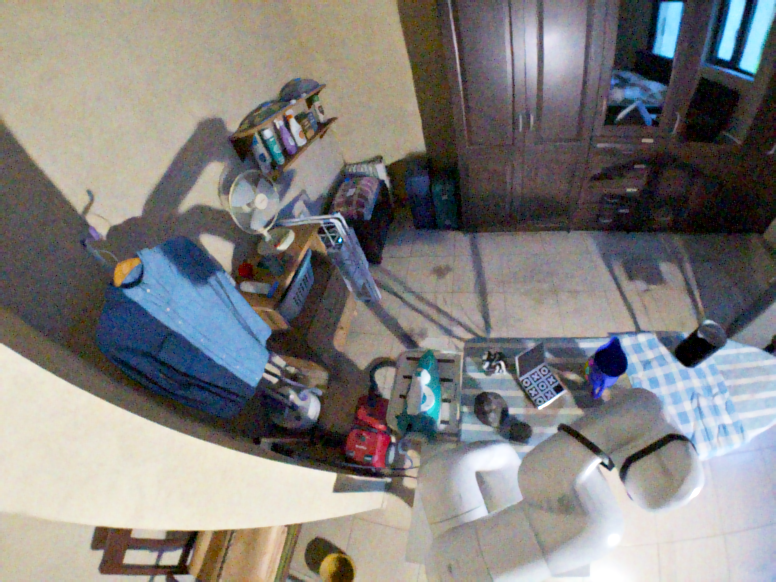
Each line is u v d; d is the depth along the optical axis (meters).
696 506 0.701
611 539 0.139
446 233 2.573
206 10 1.045
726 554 0.492
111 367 0.774
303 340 1.440
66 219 0.634
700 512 0.674
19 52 0.380
